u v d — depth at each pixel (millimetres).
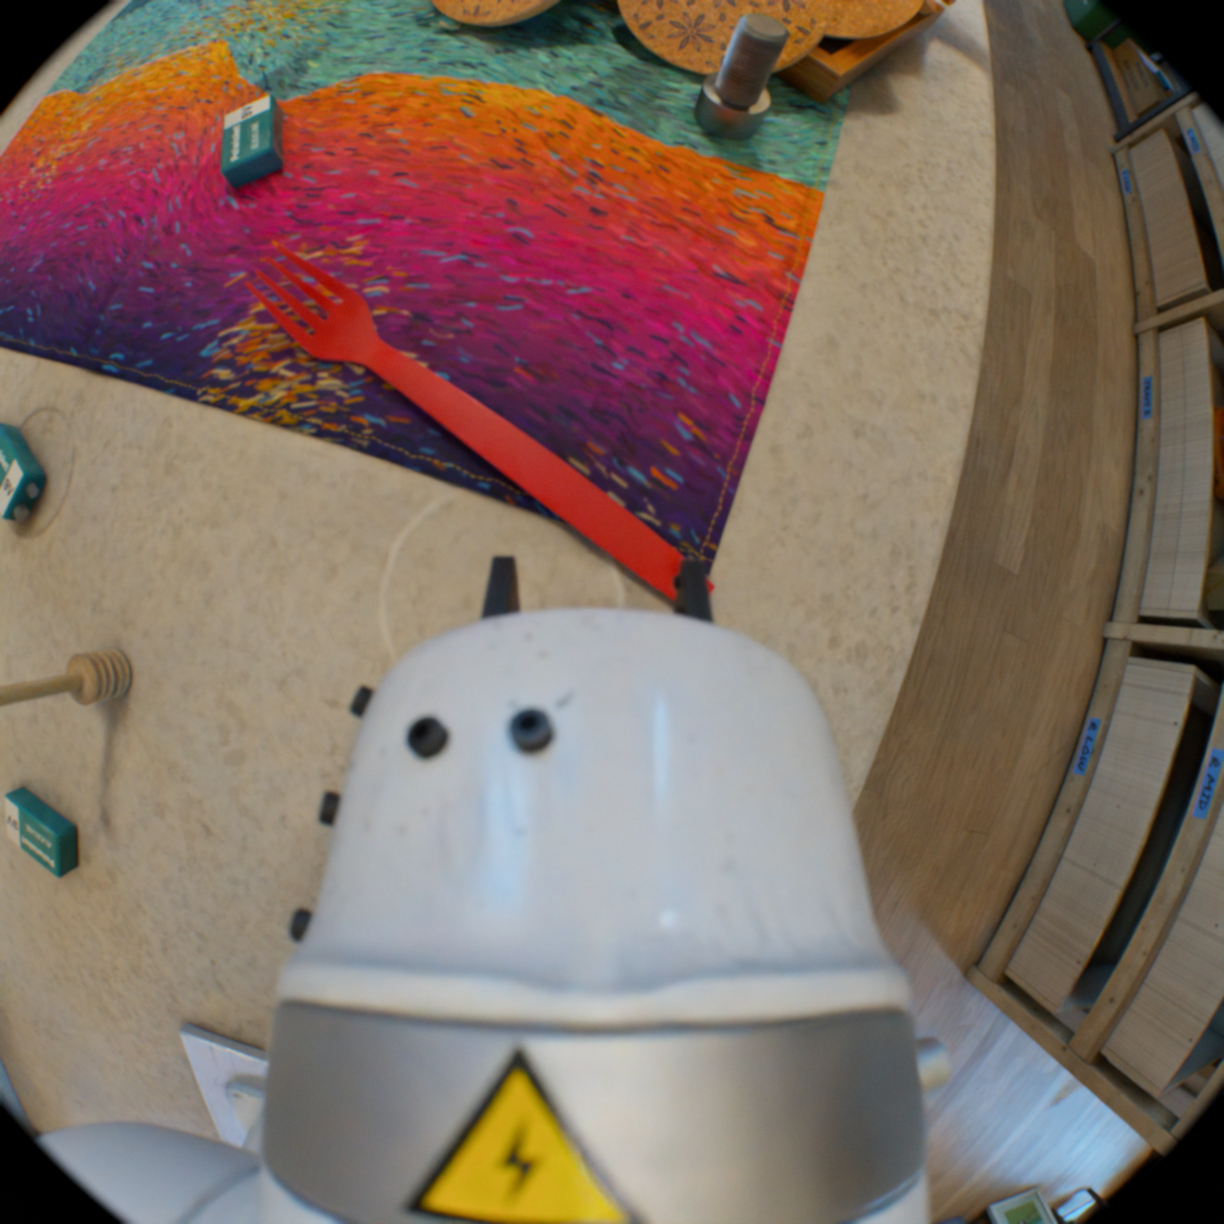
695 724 69
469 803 62
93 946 196
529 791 62
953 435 224
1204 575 805
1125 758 905
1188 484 873
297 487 202
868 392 220
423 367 197
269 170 188
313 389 200
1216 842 594
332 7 186
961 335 224
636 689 71
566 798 61
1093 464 1065
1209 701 890
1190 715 998
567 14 200
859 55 183
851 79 199
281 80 188
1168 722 815
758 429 216
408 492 206
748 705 74
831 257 217
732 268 212
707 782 64
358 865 61
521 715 66
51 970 192
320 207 196
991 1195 1210
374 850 61
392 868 58
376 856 61
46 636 192
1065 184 1051
